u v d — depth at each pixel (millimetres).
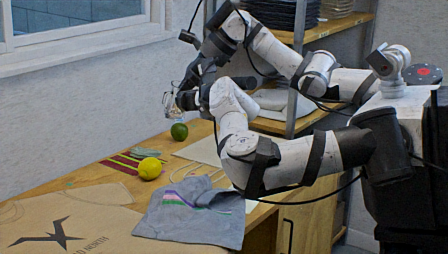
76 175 2174
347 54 3354
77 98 2178
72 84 2143
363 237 3574
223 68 2955
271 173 1304
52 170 2153
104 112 2311
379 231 1570
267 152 1303
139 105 2476
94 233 1801
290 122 2625
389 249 1609
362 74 1735
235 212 1933
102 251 1713
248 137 1343
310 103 2851
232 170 1359
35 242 1744
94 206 1956
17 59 1973
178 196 1943
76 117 2194
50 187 2078
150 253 1712
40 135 2072
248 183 1335
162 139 2534
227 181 2183
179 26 2587
